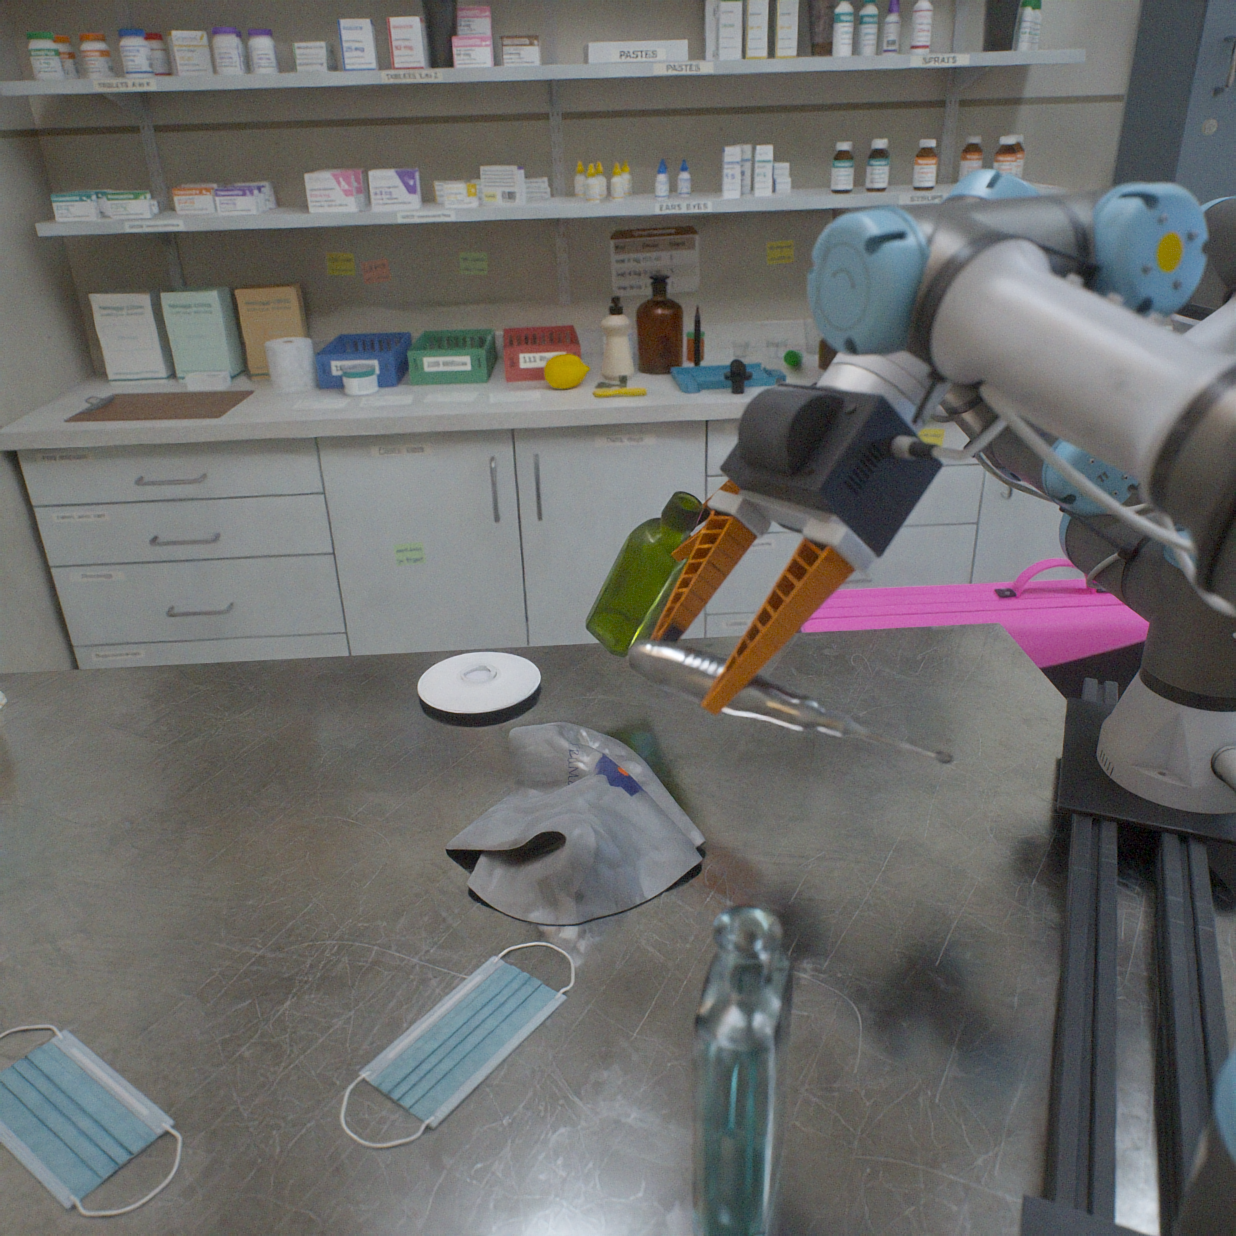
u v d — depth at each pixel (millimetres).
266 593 2284
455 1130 623
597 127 2373
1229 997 698
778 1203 576
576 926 776
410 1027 695
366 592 2296
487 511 2230
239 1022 703
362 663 1158
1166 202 477
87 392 2363
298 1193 590
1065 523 943
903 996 707
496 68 2087
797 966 734
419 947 761
